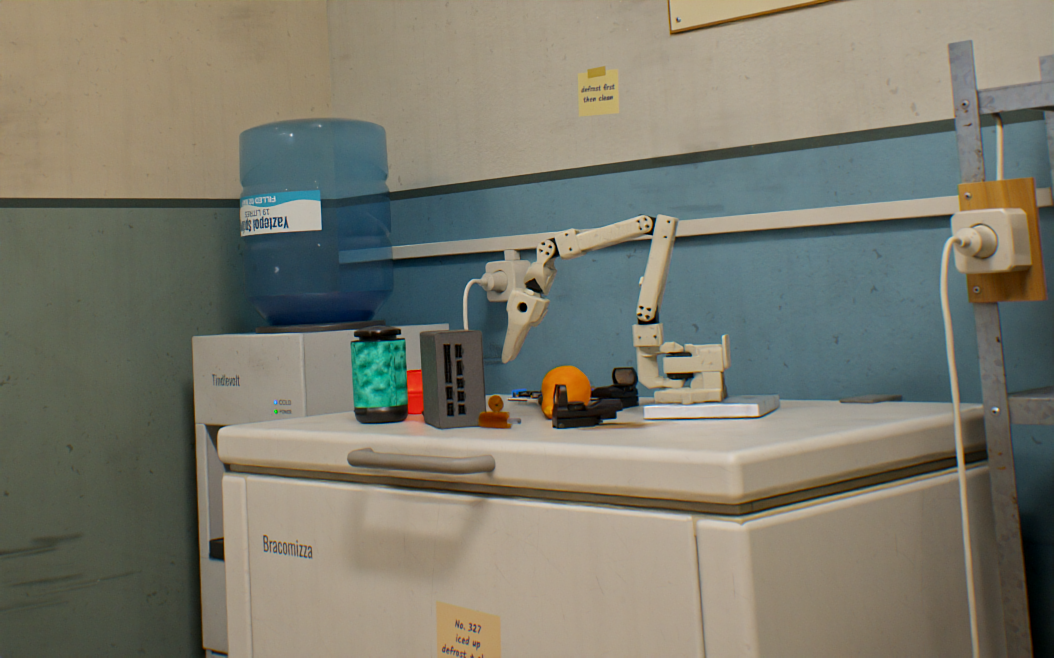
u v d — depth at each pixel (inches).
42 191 103.81
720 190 93.19
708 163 93.95
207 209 112.76
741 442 63.33
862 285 85.60
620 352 98.56
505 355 80.12
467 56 110.51
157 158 110.38
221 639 101.21
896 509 66.97
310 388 96.34
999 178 68.91
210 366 103.53
